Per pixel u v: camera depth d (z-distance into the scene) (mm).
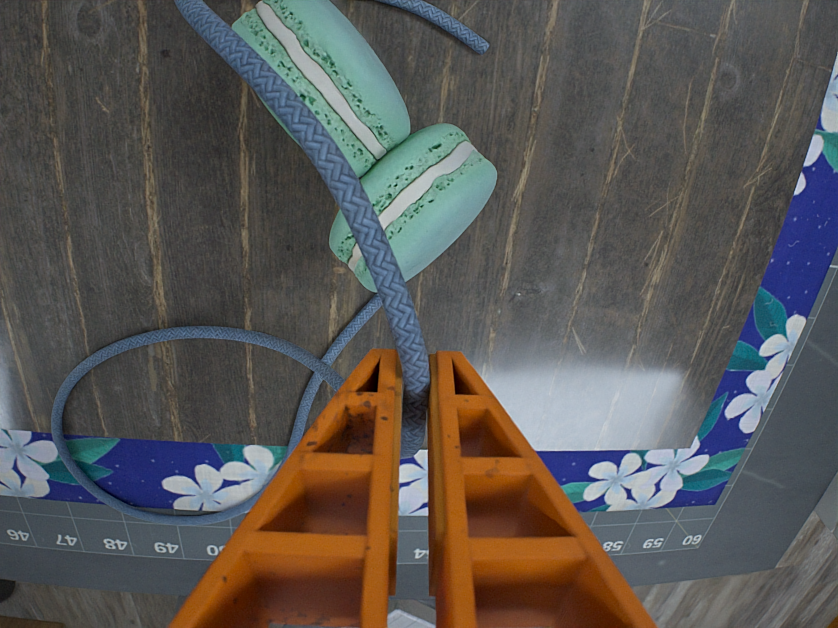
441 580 67
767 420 258
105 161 166
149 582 267
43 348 195
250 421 221
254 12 110
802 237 209
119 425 215
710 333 225
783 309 225
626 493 268
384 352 95
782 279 217
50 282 183
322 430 77
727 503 286
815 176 196
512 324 212
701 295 215
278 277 193
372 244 77
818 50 171
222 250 185
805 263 215
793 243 209
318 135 75
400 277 80
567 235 197
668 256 205
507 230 193
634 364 228
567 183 187
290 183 177
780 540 313
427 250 129
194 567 264
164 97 160
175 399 212
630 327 219
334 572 63
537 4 159
